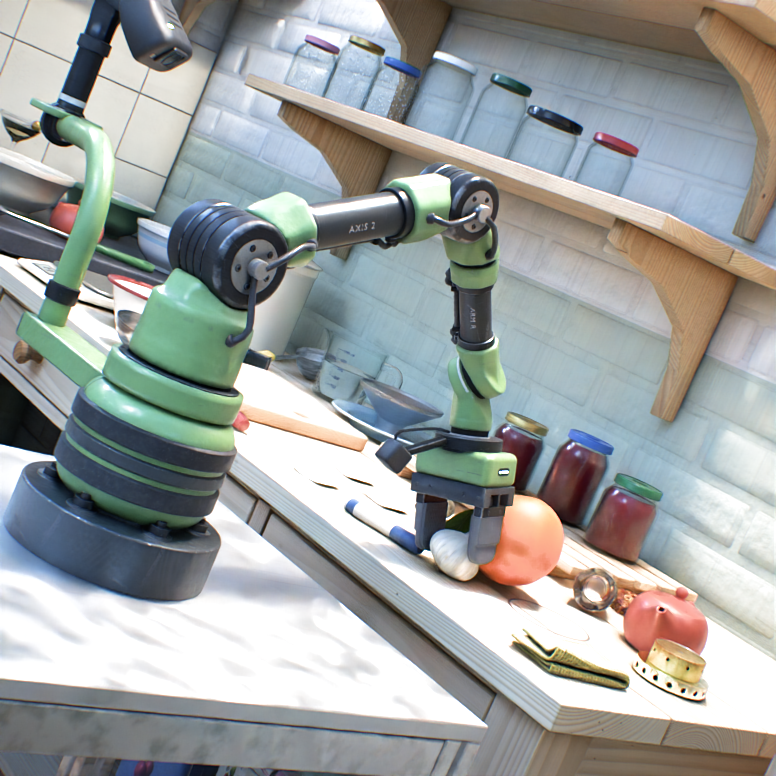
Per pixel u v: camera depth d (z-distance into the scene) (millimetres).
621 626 1555
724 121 2006
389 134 2122
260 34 3033
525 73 2353
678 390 1925
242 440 1683
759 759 1451
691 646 1454
